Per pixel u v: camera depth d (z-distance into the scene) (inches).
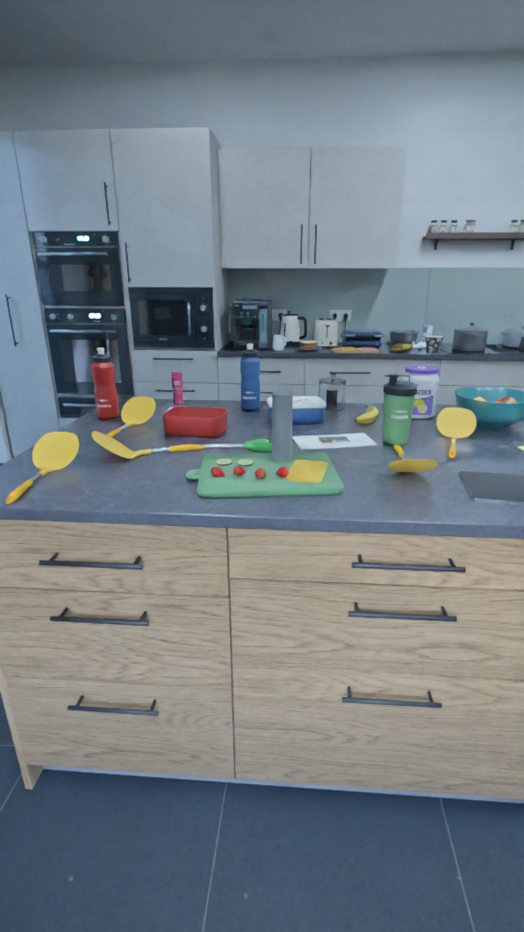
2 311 130.15
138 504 40.75
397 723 47.34
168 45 118.18
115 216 119.78
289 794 54.31
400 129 128.90
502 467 49.02
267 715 48.18
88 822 51.46
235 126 131.32
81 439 57.17
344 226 125.75
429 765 49.05
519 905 44.74
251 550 41.50
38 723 50.89
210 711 48.53
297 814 52.29
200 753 50.77
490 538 39.48
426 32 111.61
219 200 125.66
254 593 43.06
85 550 42.71
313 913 44.13
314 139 131.10
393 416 54.16
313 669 45.69
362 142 130.56
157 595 43.91
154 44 117.70
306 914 44.06
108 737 50.90
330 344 135.11
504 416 58.91
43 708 50.05
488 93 124.77
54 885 46.11
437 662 44.35
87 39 115.34
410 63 123.70
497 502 41.02
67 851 48.85
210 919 43.70
